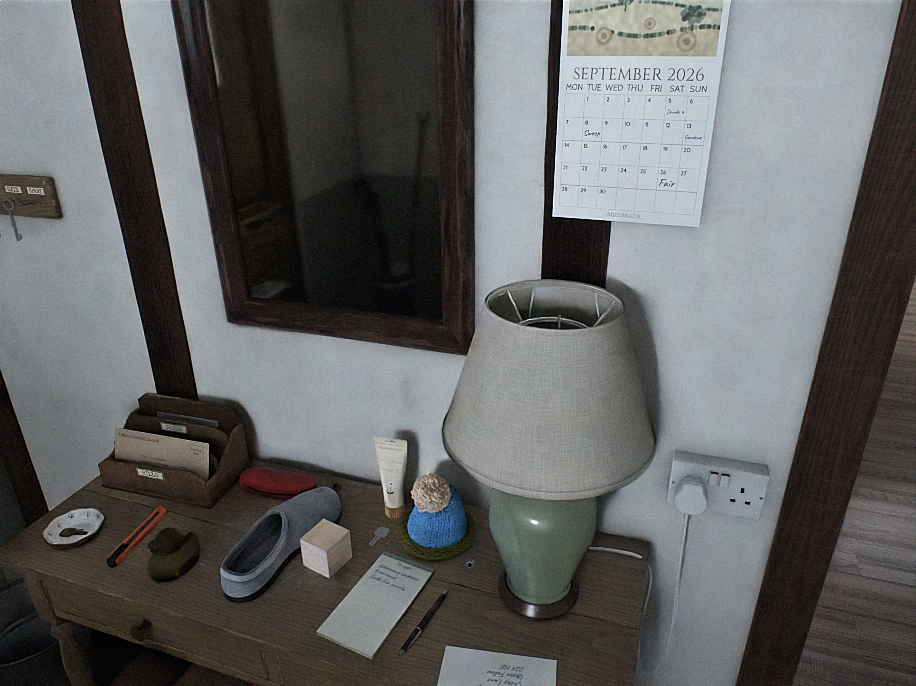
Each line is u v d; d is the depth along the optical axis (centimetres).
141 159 119.9
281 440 137.9
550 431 79.1
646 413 87.5
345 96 101.6
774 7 80.3
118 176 123.2
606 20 86.2
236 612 102.6
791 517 105.6
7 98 125.0
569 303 95.9
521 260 104.5
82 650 129.0
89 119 120.7
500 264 105.9
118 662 187.2
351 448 132.4
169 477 125.7
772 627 115.4
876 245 85.9
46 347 150.7
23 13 116.1
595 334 78.3
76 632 167.4
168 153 118.0
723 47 83.1
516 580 99.9
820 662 185.5
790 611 112.8
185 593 106.2
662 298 99.6
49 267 139.8
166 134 116.6
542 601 100.9
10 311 149.8
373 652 94.9
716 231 93.1
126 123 117.8
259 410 136.5
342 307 118.5
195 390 139.9
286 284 120.4
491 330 82.2
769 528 109.3
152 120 116.3
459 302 108.7
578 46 88.5
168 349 137.2
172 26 107.7
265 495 129.5
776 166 87.3
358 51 98.0
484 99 96.2
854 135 83.0
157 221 124.5
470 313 109.2
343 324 118.9
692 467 105.5
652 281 99.0
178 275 128.9
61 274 139.4
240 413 138.6
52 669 163.4
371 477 133.8
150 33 109.5
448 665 93.4
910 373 347.7
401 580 107.7
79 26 112.8
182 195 120.8
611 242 98.7
